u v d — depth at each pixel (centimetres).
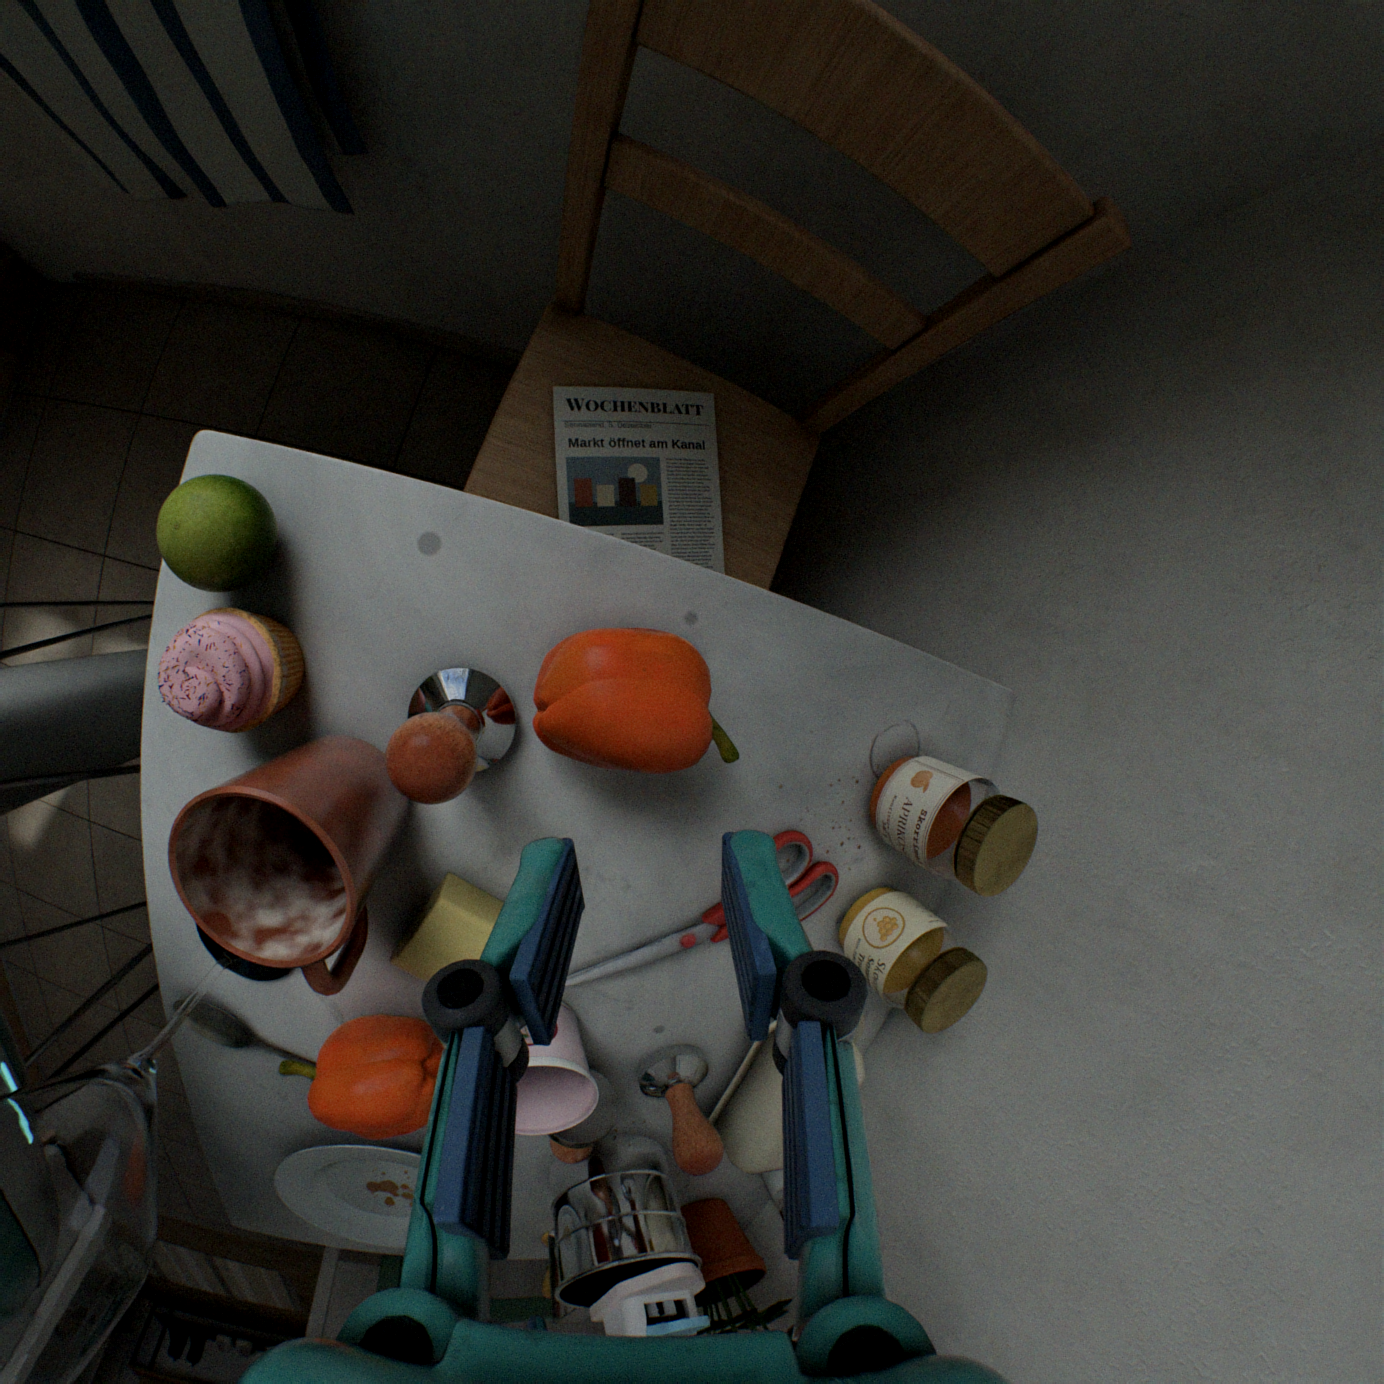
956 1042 30.5
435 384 81.3
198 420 67.9
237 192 30.4
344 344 74.4
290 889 17.9
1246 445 18.7
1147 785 23.5
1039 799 31.2
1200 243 19.3
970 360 46.7
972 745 34.1
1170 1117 14.6
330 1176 24.5
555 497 50.0
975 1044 28.9
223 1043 21.2
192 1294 85.5
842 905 32.9
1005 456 40.6
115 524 65.4
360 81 24.5
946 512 48.0
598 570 24.4
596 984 28.3
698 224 30.9
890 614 54.4
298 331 70.9
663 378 50.8
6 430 50.5
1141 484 26.6
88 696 34.6
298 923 16.3
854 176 30.9
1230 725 19.1
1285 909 13.7
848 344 56.4
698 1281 21.7
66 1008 69.3
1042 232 20.3
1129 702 26.0
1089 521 31.0
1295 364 14.7
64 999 69.1
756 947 7.8
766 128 28.4
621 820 26.9
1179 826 20.8
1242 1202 8.7
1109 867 24.5
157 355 61.7
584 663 18.5
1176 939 18.9
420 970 22.0
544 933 8.5
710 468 53.4
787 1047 6.9
